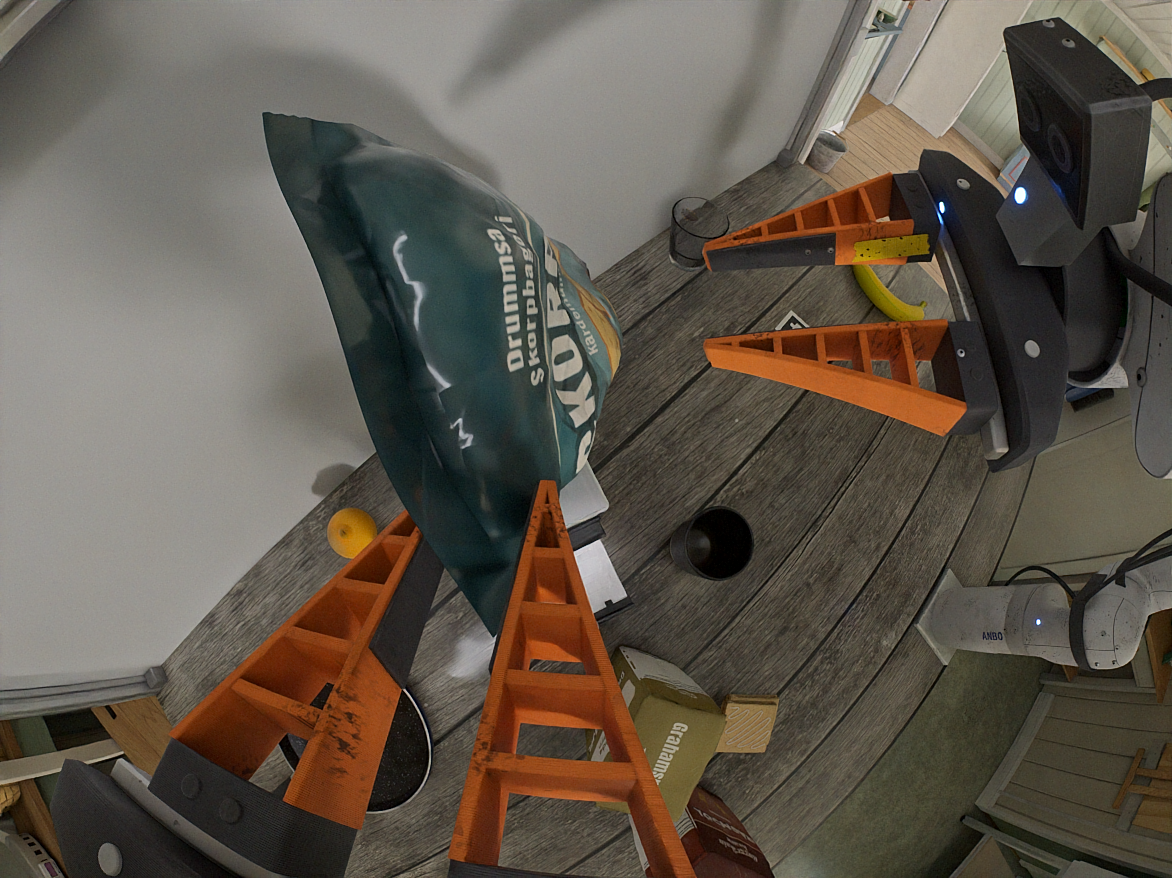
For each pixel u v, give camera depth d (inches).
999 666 41.89
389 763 16.13
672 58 12.73
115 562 10.30
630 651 16.71
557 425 5.65
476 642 18.47
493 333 4.10
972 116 78.87
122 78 3.08
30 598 6.71
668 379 22.35
